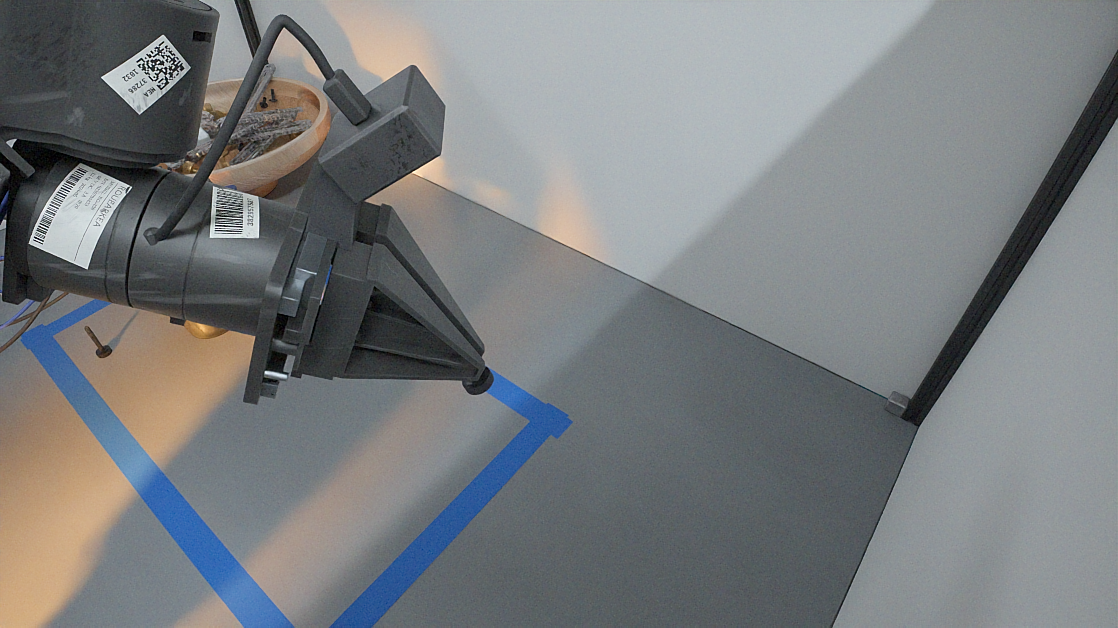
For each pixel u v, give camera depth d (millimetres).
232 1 1079
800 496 598
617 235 820
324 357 279
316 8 968
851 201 589
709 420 667
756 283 717
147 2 200
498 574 544
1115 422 177
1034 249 489
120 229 230
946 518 324
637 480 613
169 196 241
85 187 227
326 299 256
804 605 521
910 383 656
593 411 677
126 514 584
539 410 678
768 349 744
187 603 522
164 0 209
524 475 618
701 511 588
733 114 618
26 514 582
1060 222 436
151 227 234
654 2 604
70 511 585
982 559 232
